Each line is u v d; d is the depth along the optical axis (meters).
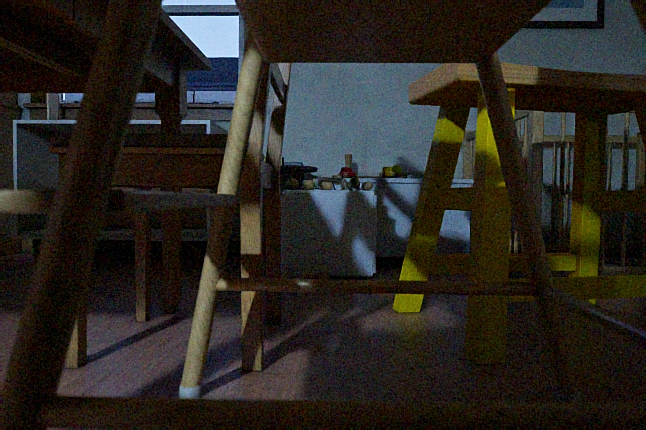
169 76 1.364
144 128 2.642
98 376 0.942
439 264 1.500
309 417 0.317
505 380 0.941
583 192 1.512
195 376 0.832
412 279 1.472
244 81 0.749
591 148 1.478
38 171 2.673
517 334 1.262
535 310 1.536
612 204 1.445
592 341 1.203
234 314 1.451
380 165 2.867
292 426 0.317
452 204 1.254
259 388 0.892
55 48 1.238
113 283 1.940
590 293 1.108
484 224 1.087
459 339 1.214
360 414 0.318
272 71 1.031
